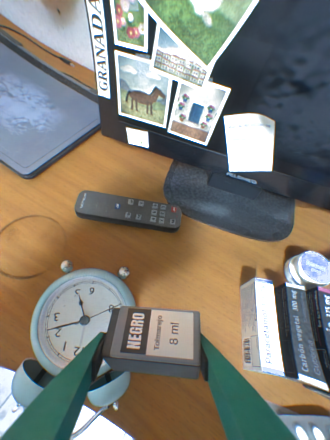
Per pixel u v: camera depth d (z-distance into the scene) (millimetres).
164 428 267
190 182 431
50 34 647
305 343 279
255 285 310
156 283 343
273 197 436
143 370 147
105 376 257
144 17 250
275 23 229
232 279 360
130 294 275
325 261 352
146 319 143
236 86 276
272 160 337
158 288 340
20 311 305
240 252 385
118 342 135
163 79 293
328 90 254
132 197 414
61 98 483
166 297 335
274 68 252
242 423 87
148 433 264
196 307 333
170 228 373
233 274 364
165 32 253
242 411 91
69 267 278
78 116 463
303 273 339
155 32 259
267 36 235
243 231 394
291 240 408
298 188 364
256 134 313
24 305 309
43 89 490
